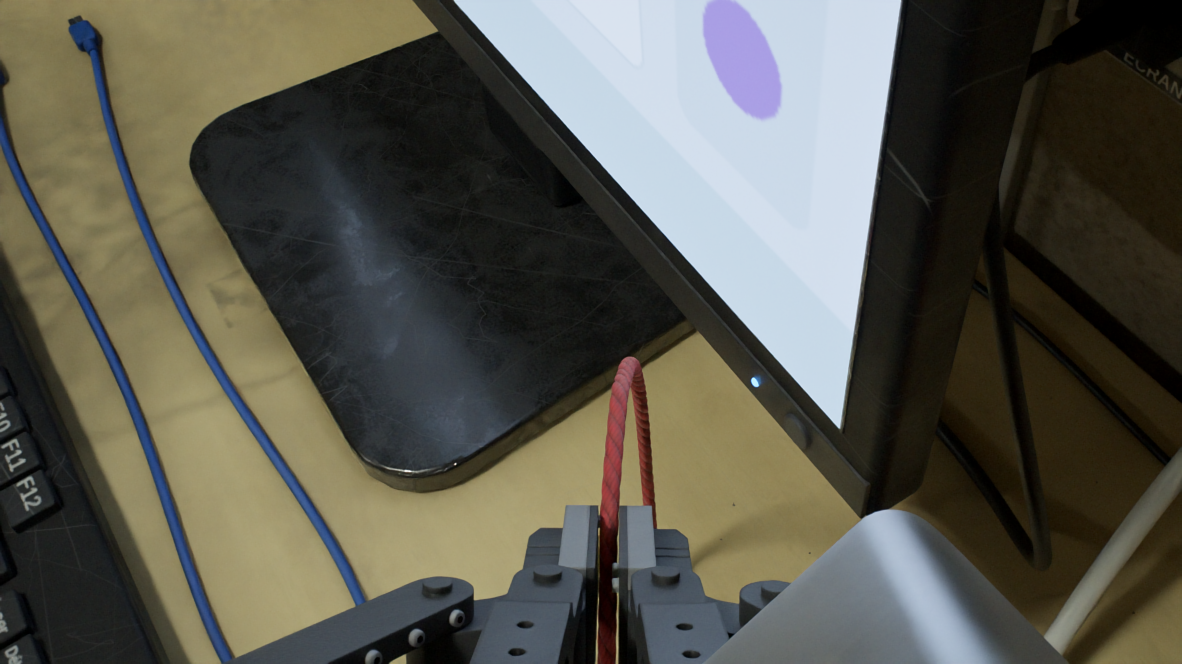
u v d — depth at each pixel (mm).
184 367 492
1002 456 441
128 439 473
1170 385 473
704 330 323
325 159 539
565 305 481
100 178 561
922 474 288
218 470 462
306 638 191
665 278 331
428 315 482
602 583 252
